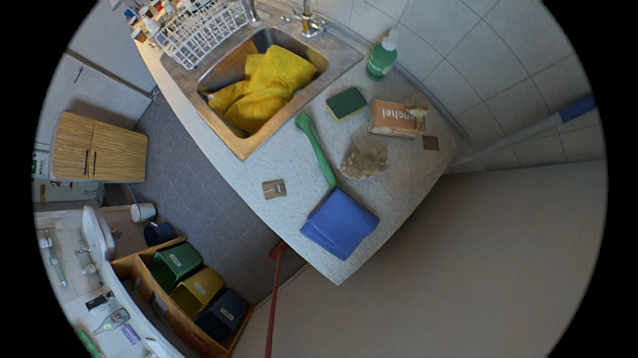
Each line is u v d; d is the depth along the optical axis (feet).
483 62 0.675
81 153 1.672
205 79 1.467
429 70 1.146
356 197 1.388
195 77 1.412
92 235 1.749
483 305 0.580
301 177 1.392
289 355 1.454
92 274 1.344
